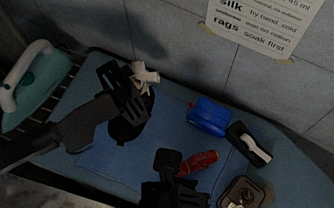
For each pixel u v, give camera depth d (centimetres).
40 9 104.2
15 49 143.1
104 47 111.8
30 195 91.0
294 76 87.9
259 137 109.8
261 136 110.0
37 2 101.0
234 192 97.0
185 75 109.2
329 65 78.8
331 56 75.8
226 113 100.2
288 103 101.7
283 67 86.0
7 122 95.9
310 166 109.8
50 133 61.1
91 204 92.8
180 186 71.1
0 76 169.9
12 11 112.2
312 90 90.8
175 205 71.0
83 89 105.4
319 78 84.8
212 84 108.1
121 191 97.1
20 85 96.7
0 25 126.1
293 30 72.4
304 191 106.5
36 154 61.4
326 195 107.3
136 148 101.8
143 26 92.1
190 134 106.2
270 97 102.3
